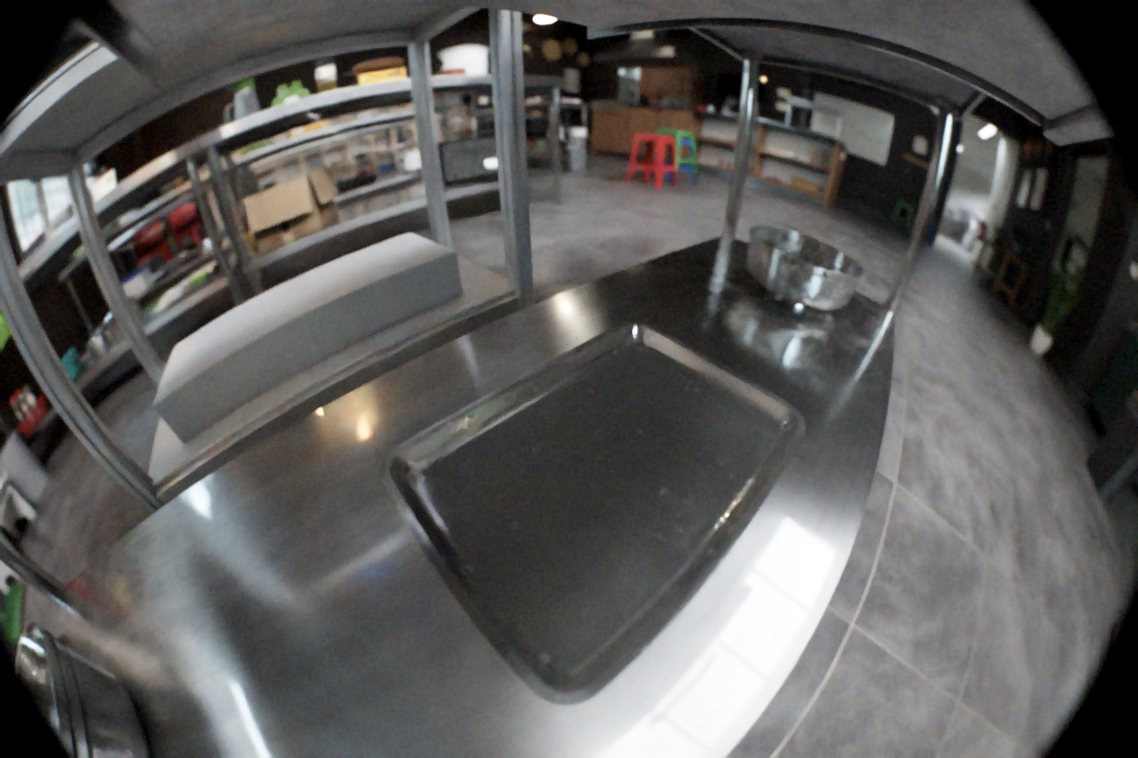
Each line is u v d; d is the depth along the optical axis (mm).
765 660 178
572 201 2012
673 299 575
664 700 169
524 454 320
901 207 3361
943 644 215
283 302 533
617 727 157
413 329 611
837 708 222
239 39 201
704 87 4825
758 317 537
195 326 1088
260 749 96
